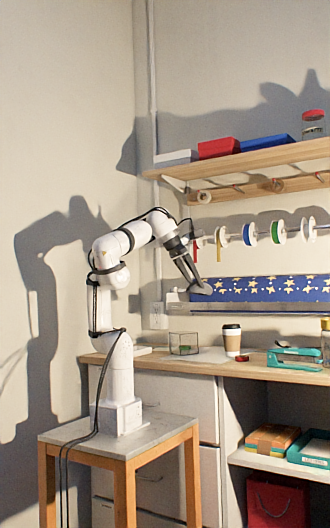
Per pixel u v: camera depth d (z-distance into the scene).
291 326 1.719
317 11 1.688
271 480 1.539
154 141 2.057
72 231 1.762
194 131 1.961
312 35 1.697
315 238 1.590
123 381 1.359
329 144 1.482
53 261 1.674
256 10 1.818
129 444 1.229
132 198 2.088
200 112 1.947
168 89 2.037
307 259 1.692
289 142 1.587
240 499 1.506
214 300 1.730
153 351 1.780
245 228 1.667
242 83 1.845
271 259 1.766
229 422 1.467
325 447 1.472
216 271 1.892
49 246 1.662
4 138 1.522
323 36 1.675
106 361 1.235
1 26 1.535
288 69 1.743
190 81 1.976
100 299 1.472
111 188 1.968
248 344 1.811
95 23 1.934
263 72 1.797
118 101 2.038
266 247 1.778
